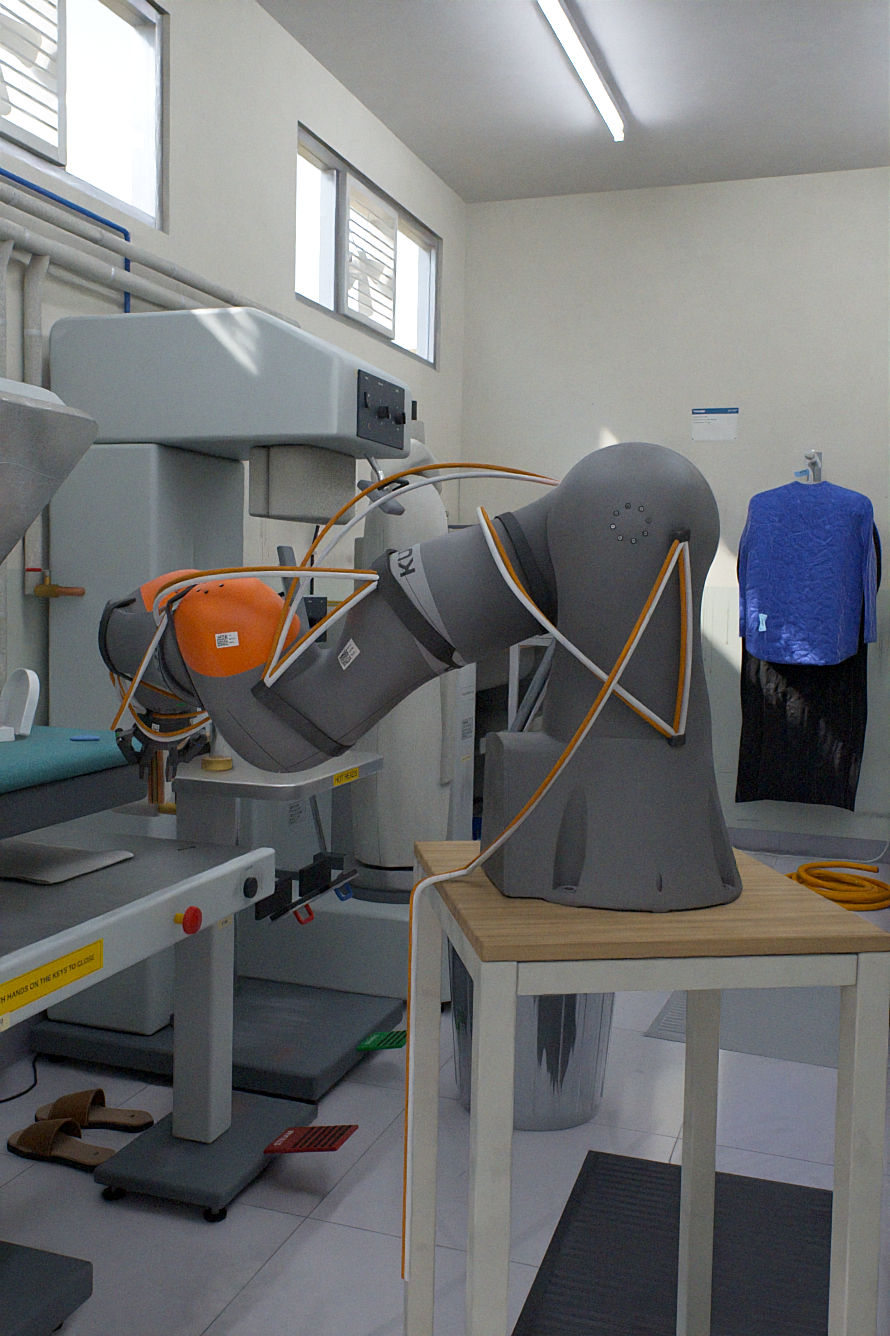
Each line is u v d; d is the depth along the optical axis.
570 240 5.732
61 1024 3.013
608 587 1.135
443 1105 2.808
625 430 5.693
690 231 5.549
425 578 1.212
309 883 3.088
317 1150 2.366
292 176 4.173
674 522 1.128
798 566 5.131
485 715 5.429
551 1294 2.062
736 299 5.498
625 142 5.035
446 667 1.251
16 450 1.941
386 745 3.480
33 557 2.917
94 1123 2.651
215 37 3.669
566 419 5.783
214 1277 2.106
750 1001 3.544
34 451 1.978
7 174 2.802
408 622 1.210
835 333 5.368
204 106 3.626
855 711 5.236
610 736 1.169
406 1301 1.442
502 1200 1.048
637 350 5.655
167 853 2.074
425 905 1.405
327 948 3.465
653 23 3.975
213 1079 2.457
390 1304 2.039
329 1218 2.305
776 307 5.443
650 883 1.145
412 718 3.491
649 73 4.358
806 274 5.395
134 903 1.718
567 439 5.786
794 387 5.436
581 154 5.184
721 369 5.535
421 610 1.209
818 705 5.288
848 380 5.360
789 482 5.464
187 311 2.800
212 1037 2.447
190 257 3.586
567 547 1.162
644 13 3.908
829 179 5.343
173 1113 2.482
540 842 1.184
